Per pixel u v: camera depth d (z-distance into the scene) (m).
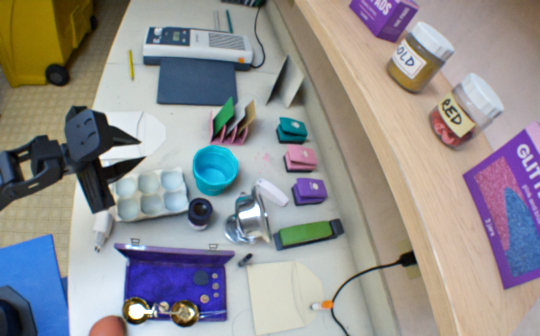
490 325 0.156
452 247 0.186
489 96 0.209
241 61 0.806
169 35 0.746
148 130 0.637
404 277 0.485
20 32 1.147
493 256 0.199
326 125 0.742
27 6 1.030
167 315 0.429
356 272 0.609
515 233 0.180
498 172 0.203
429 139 0.257
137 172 0.571
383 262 0.547
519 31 0.253
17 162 0.236
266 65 0.931
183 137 0.660
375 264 0.550
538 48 0.231
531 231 0.164
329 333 0.509
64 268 1.071
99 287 0.419
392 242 0.525
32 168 0.251
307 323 0.509
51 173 0.247
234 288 0.507
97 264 0.440
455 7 0.351
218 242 0.549
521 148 0.180
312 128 0.816
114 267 0.450
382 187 0.560
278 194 0.628
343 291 0.572
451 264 0.177
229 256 0.432
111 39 2.022
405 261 0.436
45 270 0.524
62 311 0.491
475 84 0.211
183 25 0.926
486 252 0.198
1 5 0.915
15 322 0.392
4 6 0.933
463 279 0.173
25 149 0.244
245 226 0.478
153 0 0.977
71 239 0.443
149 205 0.535
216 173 0.632
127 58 0.747
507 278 0.180
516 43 0.263
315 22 0.338
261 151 0.714
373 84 0.275
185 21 0.946
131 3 0.924
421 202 0.201
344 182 0.667
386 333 0.494
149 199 0.534
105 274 0.436
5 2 0.916
